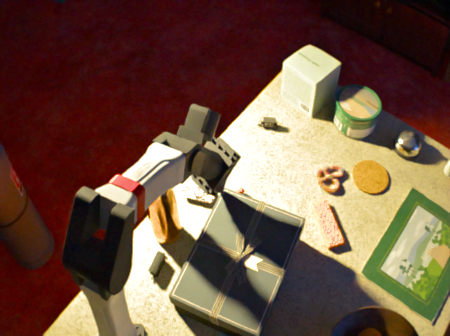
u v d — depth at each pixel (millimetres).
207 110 875
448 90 2455
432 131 2285
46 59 2612
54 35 2740
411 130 1255
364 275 1062
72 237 651
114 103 2391
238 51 2598
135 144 2240
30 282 1840
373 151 1265
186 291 961
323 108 1350
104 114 2350
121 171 2154
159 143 809
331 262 1087
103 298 673
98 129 2295
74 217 649
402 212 1153
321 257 1095
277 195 1189
